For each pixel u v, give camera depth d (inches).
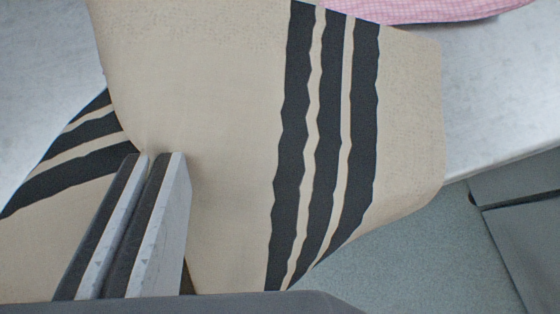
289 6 5.98
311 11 6.05
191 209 5.48
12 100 6.55
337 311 2.64
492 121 6.22
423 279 37.06
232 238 5.60
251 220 5.70
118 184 4.34
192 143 5.19
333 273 37.43
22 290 5.49
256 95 5.58
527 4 6.27
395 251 37.79
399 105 6.06
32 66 6.70
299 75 5.88
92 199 5.50
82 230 5.52
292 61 5.89
